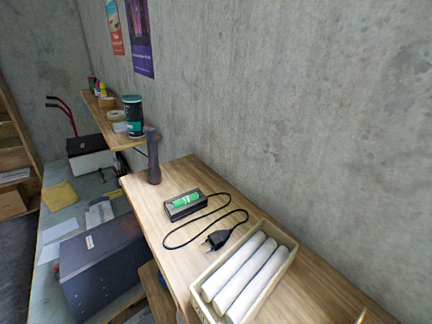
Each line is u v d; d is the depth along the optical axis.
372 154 0.245
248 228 0.381
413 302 0.250
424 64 0.199
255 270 0.286
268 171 0.393
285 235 0.332
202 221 0.390
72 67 2.159
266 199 0.415
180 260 0.314
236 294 0.256
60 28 2.008
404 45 0.206
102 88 1.236
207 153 0.572
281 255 0.304
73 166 1.503
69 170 1.616
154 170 0.474
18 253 1.816
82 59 2.192
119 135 0.822
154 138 0.448
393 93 0.219
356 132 0.254
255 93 0.376
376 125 0.236
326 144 0.288
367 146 0.248
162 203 0.428
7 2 1.770
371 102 0.235
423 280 0.238
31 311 0.780
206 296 0.253
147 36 0.743
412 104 0.210
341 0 0.238
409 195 0.228
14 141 1.969
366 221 0.268
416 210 0.226
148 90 0.874
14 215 2.057
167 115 0.757
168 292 0.594
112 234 0.799
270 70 0.337
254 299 0.251
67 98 2.217
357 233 0.281
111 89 1.615
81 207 1.258
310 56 0.279
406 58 0.207
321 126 0.288
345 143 0.267
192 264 0.309
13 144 1.914
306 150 0.316
